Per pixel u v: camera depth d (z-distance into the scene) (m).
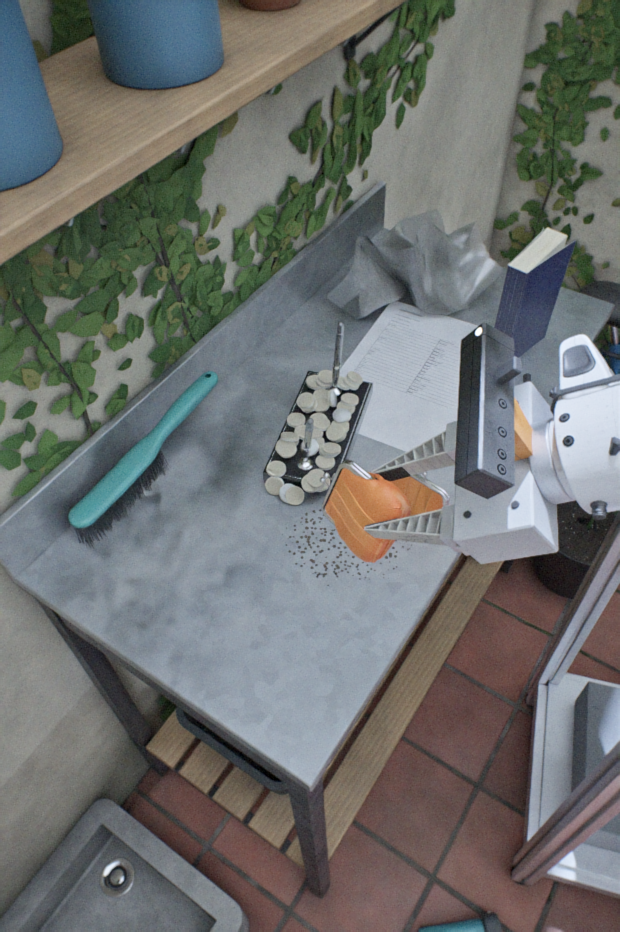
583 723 1.323
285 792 1.271
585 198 1.757
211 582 0.860
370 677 0.778
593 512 0.480
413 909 1.338
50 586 0.864
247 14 0.683
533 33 1.576
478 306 1.175
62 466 0.867
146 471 0.939
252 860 1.399
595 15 1.487
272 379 1.081
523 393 0.545
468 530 0.514
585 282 1.900
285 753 0.730
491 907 1.336
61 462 0.872
